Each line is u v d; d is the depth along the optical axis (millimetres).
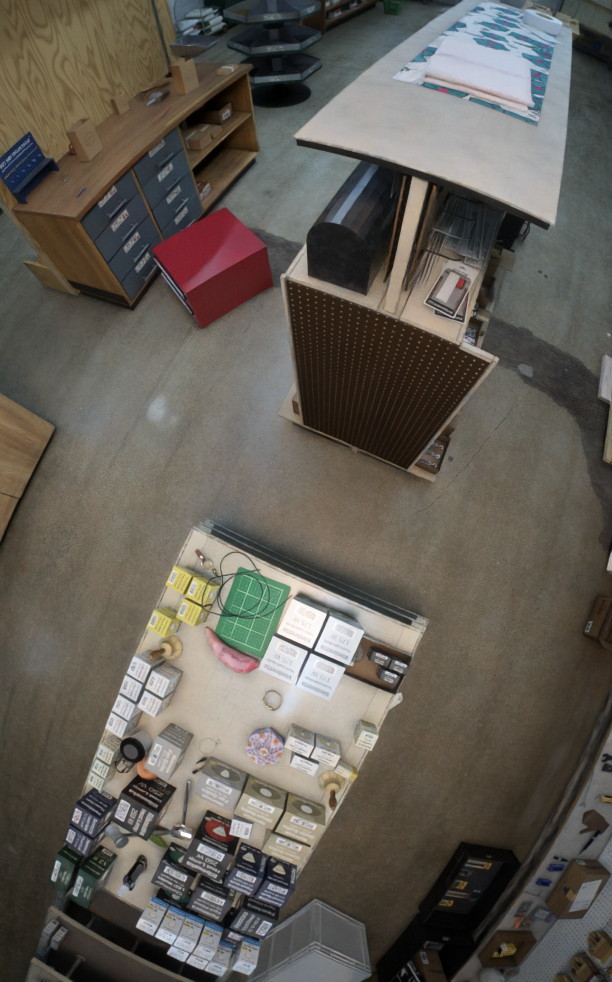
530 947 1149
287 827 904
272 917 804
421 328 959
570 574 2010
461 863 1523
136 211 1896
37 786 1682
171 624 1060
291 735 992
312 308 1070
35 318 2402
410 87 614
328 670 919
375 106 587
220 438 2181
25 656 1878
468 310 961
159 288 2429
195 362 2292
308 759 976
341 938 1324
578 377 2293
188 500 2101
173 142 1819
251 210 2598
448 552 2043
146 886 916
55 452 2163
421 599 1988
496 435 2193
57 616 1941
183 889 835
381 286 976
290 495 2110
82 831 859
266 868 908
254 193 2646
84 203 1524
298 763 965
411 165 538
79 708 1823
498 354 2317
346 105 586
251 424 2200
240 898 894
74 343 2340
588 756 1702
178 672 1090
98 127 1717
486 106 604
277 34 2336
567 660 1898
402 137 559
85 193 1544
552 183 542
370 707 1098
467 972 1183
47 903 1436
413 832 1682
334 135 557
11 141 1303
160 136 1670
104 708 1830
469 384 1082
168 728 1033
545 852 1509
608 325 2402
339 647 932
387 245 931
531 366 2302
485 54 666
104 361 2302
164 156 1829
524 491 2119
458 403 1207
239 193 2649
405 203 669
